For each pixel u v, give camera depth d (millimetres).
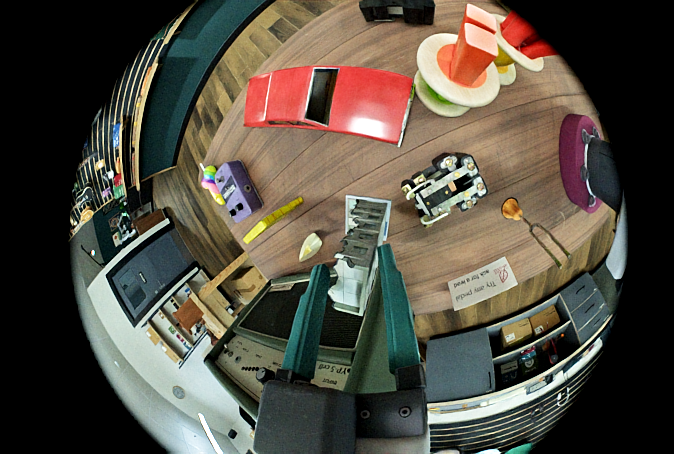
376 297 190
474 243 226
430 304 314
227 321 954
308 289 131
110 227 1576
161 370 1047
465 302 229
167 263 2129
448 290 284
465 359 1040
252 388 138
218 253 2059
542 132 98
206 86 829
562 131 67
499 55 53
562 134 70
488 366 830
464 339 1216
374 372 122
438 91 93
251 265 1437
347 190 251
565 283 683
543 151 112
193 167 1392
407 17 74
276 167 266
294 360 82
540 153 117
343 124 160
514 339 881
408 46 117
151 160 965
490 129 141
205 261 2461
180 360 1537
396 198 235
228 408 1706
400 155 204
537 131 103
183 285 2246
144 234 1709
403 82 122
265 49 618
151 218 1975
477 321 1251
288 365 79
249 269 1397
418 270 283
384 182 229
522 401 441
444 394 876
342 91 140
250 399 113
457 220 219
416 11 58
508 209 172
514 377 675
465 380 870
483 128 145
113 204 1701
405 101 132
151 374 784
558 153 95
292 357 84
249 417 141
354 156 222
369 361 124
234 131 249
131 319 955
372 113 147
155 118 600
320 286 136
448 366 1091
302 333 98
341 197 260
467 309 1216
